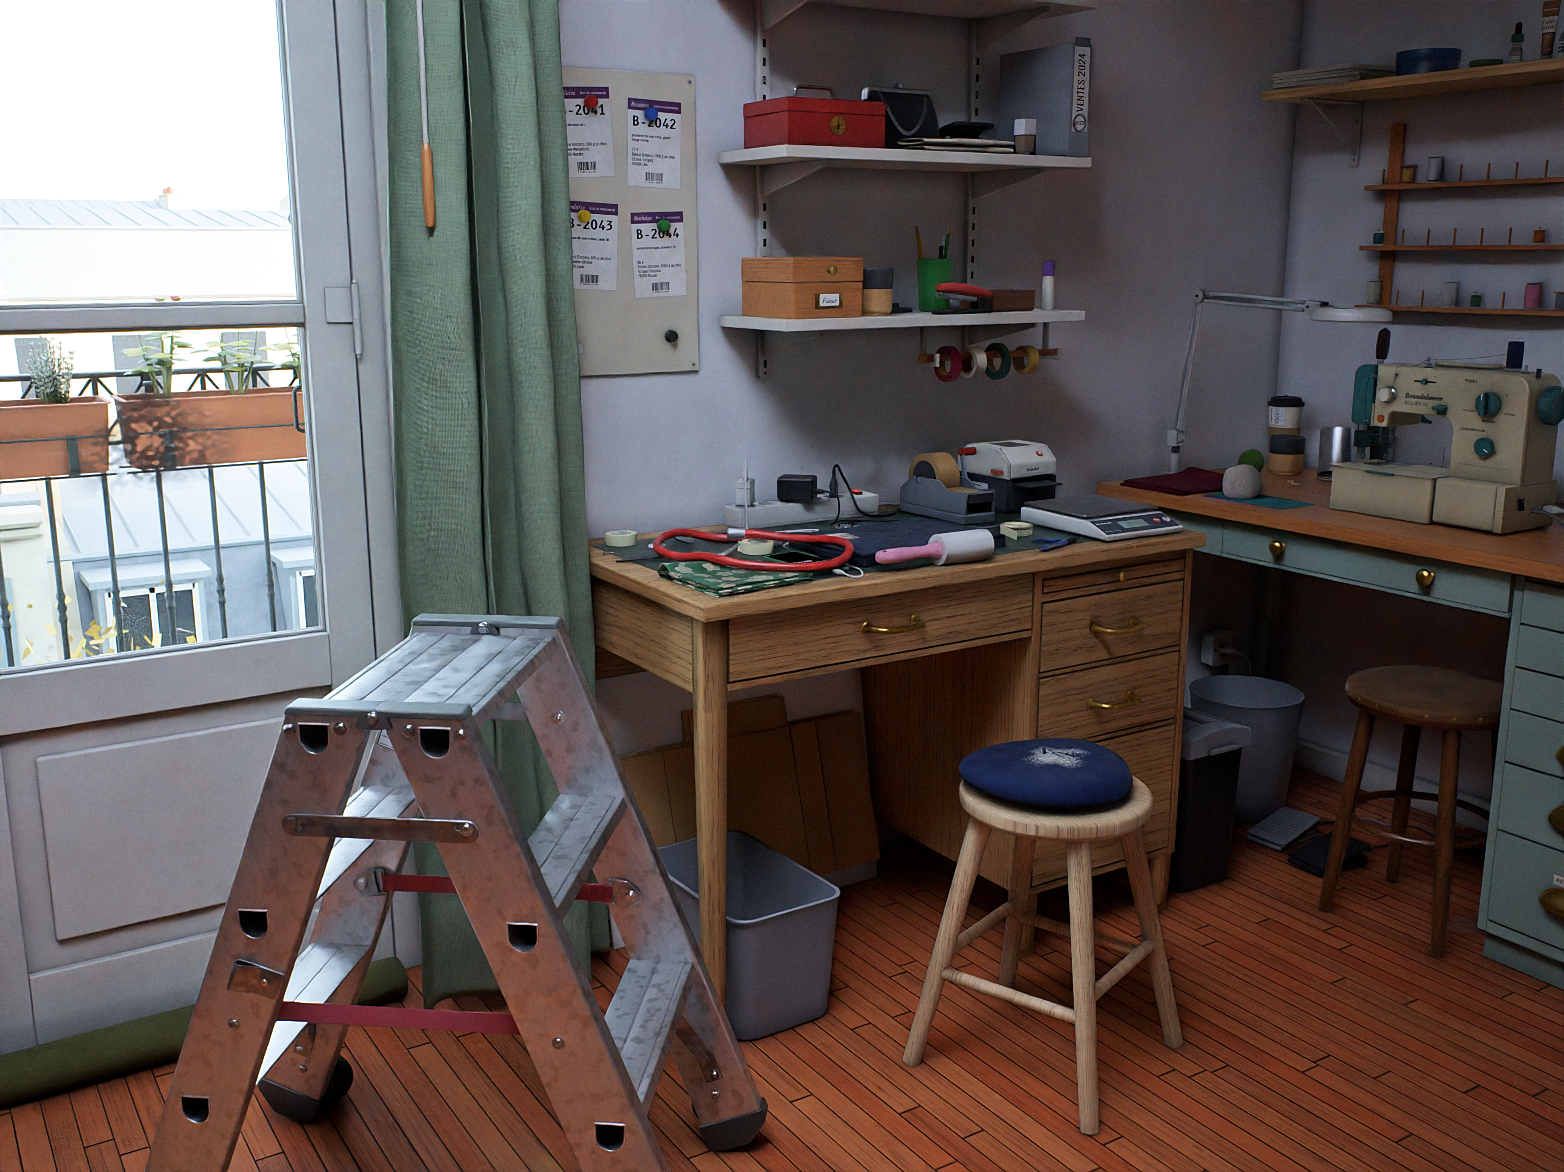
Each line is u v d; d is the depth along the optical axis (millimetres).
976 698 2680
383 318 2391
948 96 2909
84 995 2343
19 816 2255
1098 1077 2282
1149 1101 2217
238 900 1653
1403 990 2549
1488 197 3075
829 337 2863
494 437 2311
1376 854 3125
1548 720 2486
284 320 2324
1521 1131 2140
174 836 2378
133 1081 2278
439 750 1606
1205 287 3392
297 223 2316
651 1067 1773
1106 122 3140
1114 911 2856
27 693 2217
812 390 2865
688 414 2728
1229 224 3396
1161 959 2326
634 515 2706
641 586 2305
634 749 2715
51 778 2262
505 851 1601
